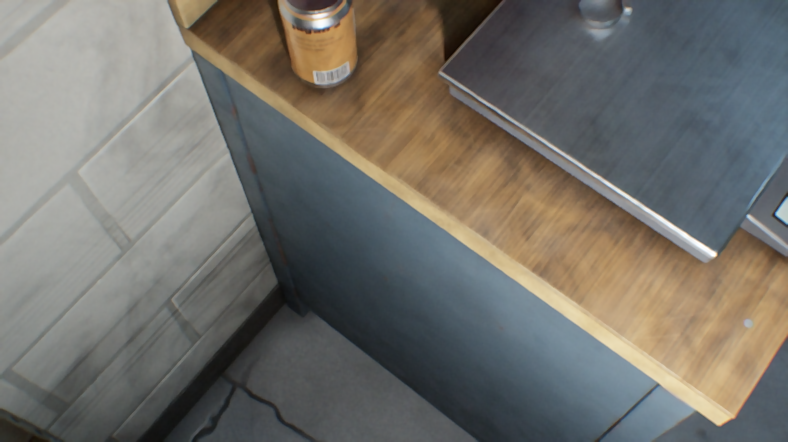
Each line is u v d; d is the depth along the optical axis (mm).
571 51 836
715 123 804
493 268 863
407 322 1234
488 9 916
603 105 812
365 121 864
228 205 1285
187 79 1005
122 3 841
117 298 1177
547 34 844
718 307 787
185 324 1417
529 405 1148
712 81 822
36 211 925
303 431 1639
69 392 1224
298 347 1703
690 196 775
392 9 917
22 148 846
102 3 819
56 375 1166
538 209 826
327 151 920
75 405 1263
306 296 1553
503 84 822
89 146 931
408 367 1449
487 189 834
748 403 1657
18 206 893
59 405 1226
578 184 836
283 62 891
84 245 1035
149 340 1339
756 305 788
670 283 796
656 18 850
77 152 920
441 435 1636
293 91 878
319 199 1066
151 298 1259
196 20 912
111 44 863
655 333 778
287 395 1666
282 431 1639
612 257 807
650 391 835
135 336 1293
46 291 1026
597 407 975
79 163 936
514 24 848
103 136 941
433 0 921
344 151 878
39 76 808
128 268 1154
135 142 994
